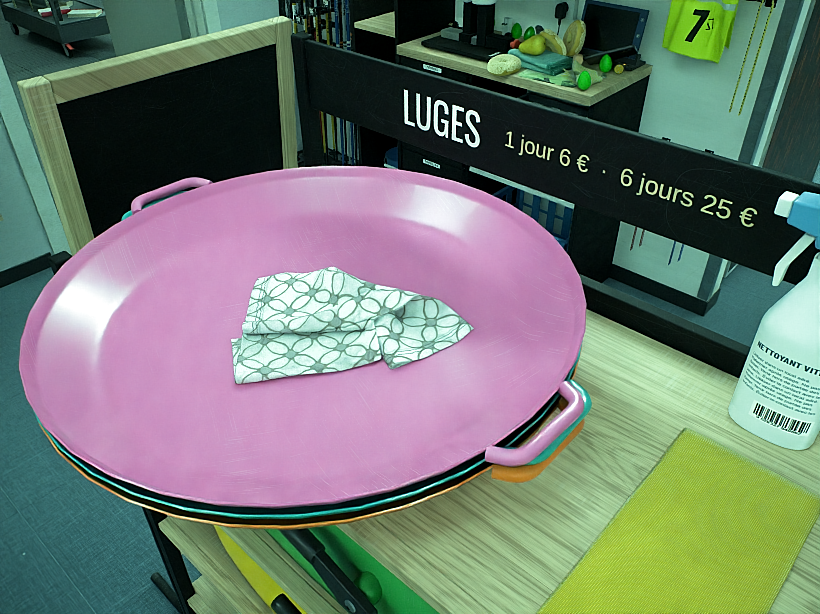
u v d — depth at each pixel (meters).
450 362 0.745
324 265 0.901
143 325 0.795
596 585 0.566
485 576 0.576
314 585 0.842
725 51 2.215
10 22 5.960
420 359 0.750
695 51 2.188
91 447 0.598
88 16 5.524
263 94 1.179
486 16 2.447
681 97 2.379
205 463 0.624
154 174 1.095
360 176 0.999
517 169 0.860
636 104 2.433
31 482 2.080
